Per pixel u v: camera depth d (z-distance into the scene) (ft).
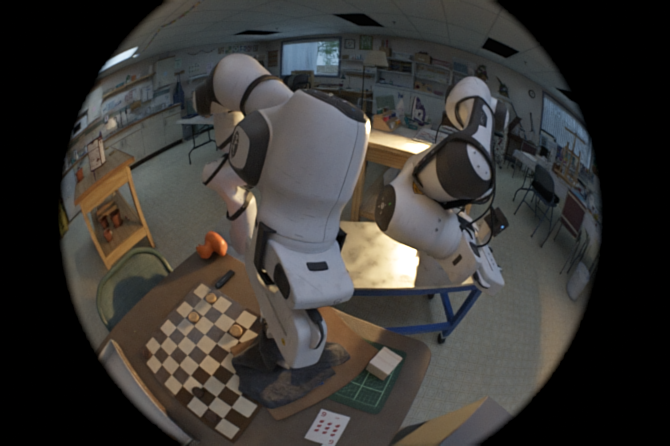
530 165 6.902
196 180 8.963
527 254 5.746
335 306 4.648
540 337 3.148
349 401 1.242
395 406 1.184
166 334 1.474
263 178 0.769
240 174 0.814
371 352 1.487
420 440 1.171
